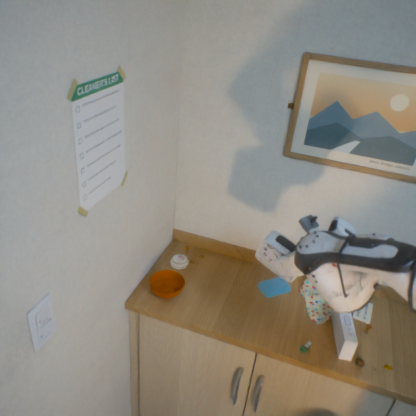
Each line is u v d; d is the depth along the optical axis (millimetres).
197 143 1410
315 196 1353
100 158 953
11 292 765
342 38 1109
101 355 1238
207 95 1316
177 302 1329
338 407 1212
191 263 1512
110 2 845
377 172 1229
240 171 1404
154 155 1260
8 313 771
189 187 1507
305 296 1392
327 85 1169
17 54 640
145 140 1171
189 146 1426
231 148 1375
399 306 1401
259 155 1352
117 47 912
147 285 1388
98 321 1160
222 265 1518
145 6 987
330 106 1193
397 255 630
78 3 750
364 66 1107
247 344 1207
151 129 1192
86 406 1222
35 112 710
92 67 839
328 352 1200
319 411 1248
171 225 1586
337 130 1219
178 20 1190
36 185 760
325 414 1245
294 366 1194
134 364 1496
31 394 915
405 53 1076
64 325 982
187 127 1394
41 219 798
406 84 1100
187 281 1423
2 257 718
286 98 1235
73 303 998
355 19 1078
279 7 1126
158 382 1464
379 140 1191
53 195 817
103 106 911
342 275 757
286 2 1115
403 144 1174
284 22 1140
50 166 786
